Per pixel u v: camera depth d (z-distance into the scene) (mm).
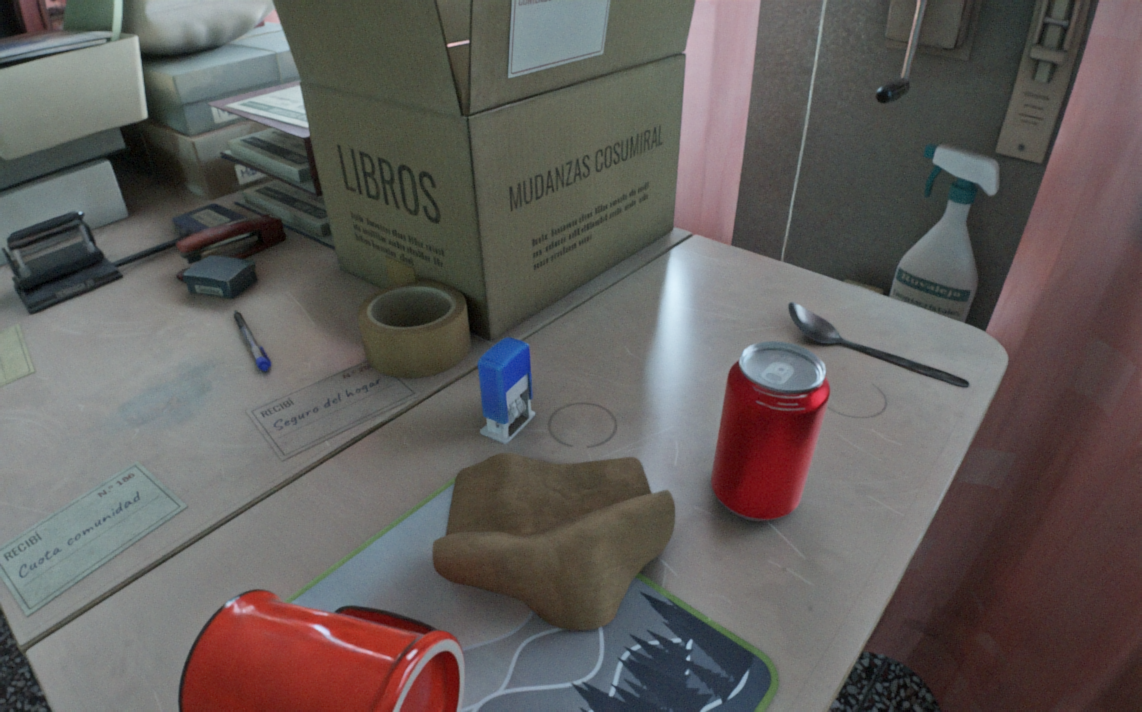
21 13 1908
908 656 1118
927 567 1000
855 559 453
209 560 453
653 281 771
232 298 749
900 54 844
